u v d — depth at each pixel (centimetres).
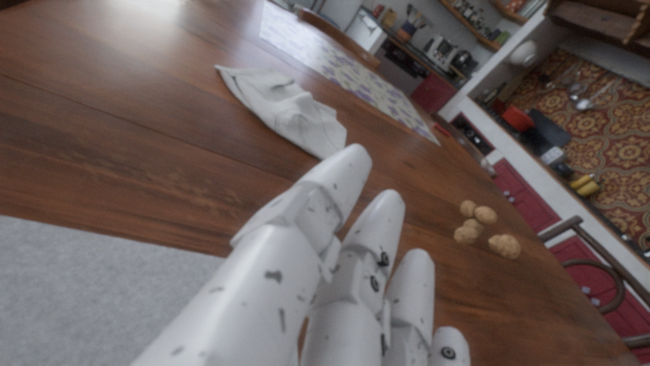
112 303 18.5
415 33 330.3
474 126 251.9
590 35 204.5
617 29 181.1
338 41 143.1
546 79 262.5
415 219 52.7
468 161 116.1
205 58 48.9
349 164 6.8
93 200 22.6
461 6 308.2
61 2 37.0
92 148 25.5
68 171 23.0
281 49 75.9
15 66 26.7
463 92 276.8
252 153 38.3
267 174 37.1
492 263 59.2
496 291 51.5
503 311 48.0
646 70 209.1
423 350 6.4
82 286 18.2
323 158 46.1
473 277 50.2
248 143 39.3
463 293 44.6
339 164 6.5
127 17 43.6
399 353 5.6
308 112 55.1
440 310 38.4
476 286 48.6
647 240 169.1
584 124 230.2
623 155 202.5
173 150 30.8
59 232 19.5
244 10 81.2
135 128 29.9
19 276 16.9
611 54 232.1
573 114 239.8
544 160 236.0
